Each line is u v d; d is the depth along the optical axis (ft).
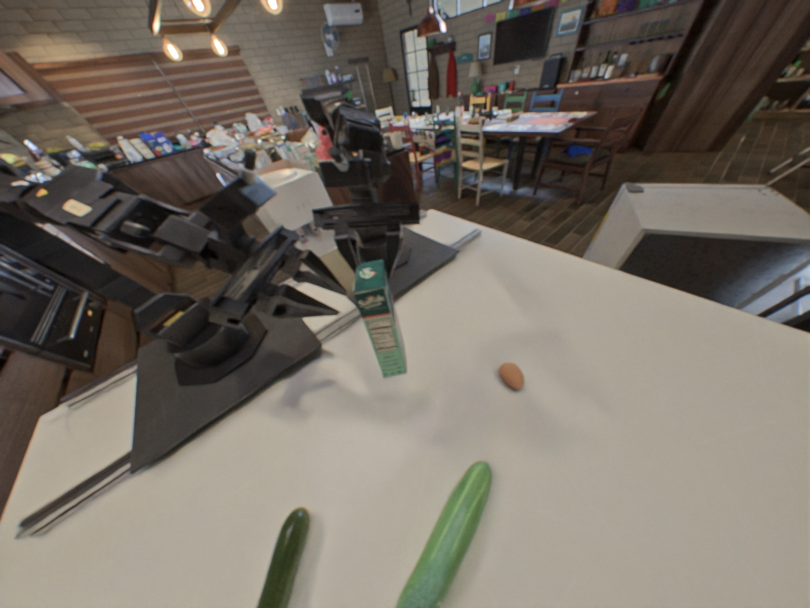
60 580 1.105
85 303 3.961
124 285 1.345
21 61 9.622
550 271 2.170
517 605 0.887
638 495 1.053
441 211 9.660
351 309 2.024
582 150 8.131
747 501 0.997
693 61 8.883
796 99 12.095
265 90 15.180
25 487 1.424
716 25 8.163
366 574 0.992
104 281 1.289
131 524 1.223
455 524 0.959
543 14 11.322
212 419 1.469
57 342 3.080
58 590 1.082
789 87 12.042
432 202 10.420
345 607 0.937
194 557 1.101
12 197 0.709
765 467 1.063
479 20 13.378
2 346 2.605
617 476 1.107
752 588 0.846
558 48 11.833
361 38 17.234
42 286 3.334
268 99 15.497
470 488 1.037
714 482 1.050
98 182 0.703
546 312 1.843
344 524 1.114
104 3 10.363
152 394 1.649
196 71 12.862
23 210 0.708
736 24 7.984
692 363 1.425
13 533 1.264
